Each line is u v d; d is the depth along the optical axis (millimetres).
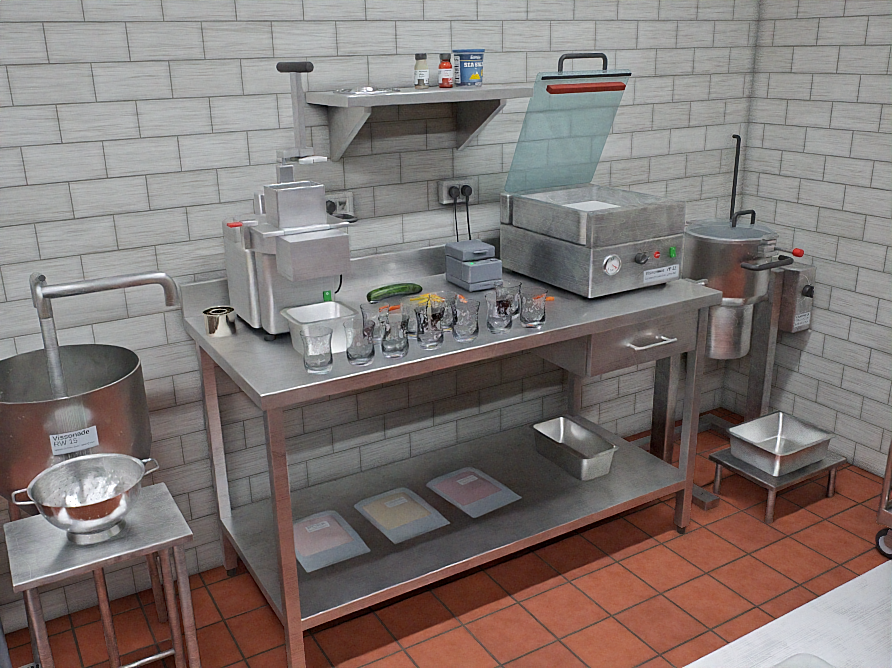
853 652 1053
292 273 2031
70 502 1874
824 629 1096
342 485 2815
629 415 3584
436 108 2707
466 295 2607
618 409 3538
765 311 3306
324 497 2742
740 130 3455
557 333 2289
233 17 2308
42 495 1820
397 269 2763
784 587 2593
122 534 1822
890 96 2930
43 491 1827
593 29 2938
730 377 3807
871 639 1075
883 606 1137
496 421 3206
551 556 2778
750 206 3537
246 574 2715
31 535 1824
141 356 2436
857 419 3279
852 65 3030
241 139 2412
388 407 2932
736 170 3438
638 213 2498
